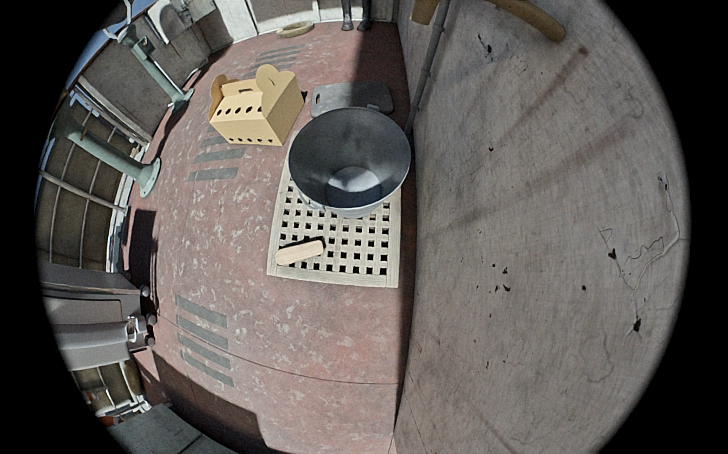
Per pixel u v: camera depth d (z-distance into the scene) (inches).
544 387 2.91
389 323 23.61
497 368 6.17
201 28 29.20
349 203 25.05
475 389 7.09
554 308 4.12
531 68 4.29
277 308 23.93
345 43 37.99
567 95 2.97
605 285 2.06
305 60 35.99
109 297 10.56
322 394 20.86
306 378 21.50
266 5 31.48
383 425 19.23
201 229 26.40
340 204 25.03
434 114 19.06
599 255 2.53
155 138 33.07
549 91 3.83
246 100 22.69
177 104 33.93
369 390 21.13
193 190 28.12
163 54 20.93
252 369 21.39
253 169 28.69
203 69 40.52
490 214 9.58
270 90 21.23
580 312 2.83
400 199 25.64
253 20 36.78
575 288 3.35
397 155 18.51
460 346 10.47
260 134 26.37
